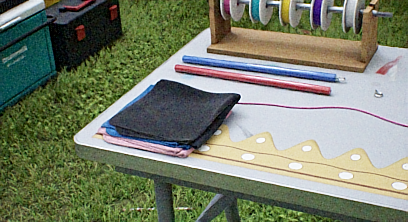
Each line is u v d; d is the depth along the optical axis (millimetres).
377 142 872
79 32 2639
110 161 904
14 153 2104
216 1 1139
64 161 2083
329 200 782
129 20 3082
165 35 2886
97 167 2009
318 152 858
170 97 978
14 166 2050
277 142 886
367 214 768
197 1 3272
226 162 851
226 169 837
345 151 857
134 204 1865
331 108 958
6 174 2022
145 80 1075
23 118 2298
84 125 2249
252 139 896
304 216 1760
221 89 1031
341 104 967
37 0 2477
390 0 3079
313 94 999
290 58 1094
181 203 1856
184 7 3201
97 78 2593
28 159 2067
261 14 1108
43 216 1824
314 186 795
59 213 1848
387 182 793
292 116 945
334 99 981
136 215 1811
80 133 938
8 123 2296
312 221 1744
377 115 928
